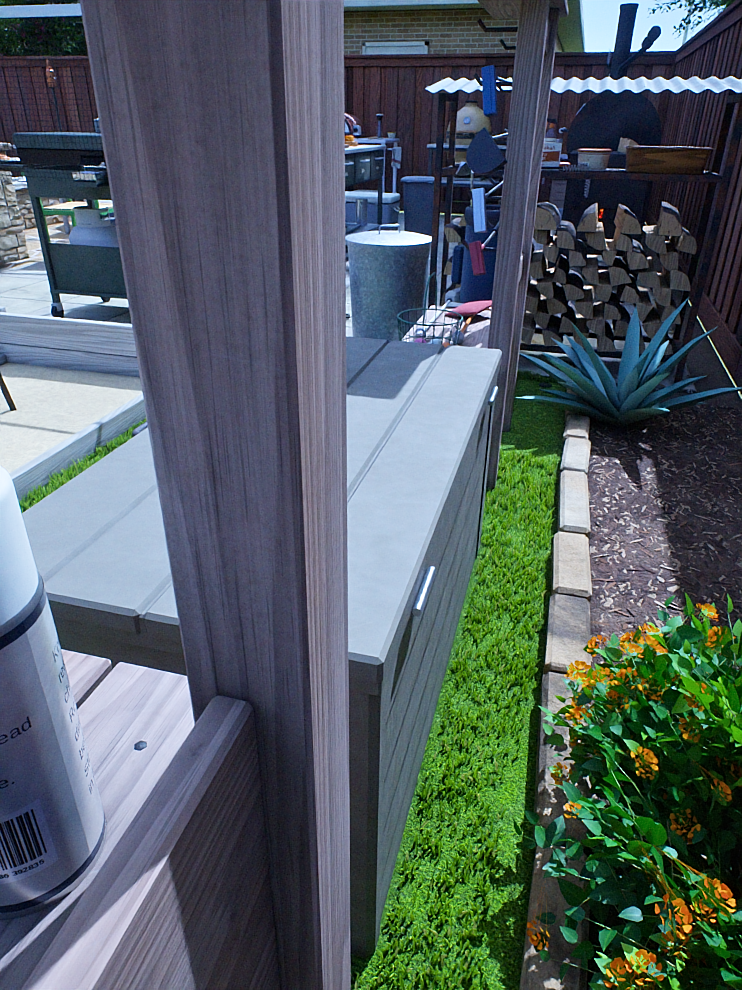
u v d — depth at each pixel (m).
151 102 0.198
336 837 0.388
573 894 0.957
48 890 0.309
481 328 2.507
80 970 0.207
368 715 0.804
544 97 2.257
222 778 0.280
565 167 3.162
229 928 0.312
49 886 0.308
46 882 0.306
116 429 2.719
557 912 1.038
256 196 0.202
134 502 1.053
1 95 10.438
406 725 1.075
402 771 1.104
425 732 1.354
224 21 0.183
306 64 0.201
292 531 0.256
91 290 4.167
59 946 0.213
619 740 1.073
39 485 2.344
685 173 3.031
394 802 1.064
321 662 0.307
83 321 3.183
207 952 0.291
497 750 1.364
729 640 1.012
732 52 4.749
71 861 0.313
